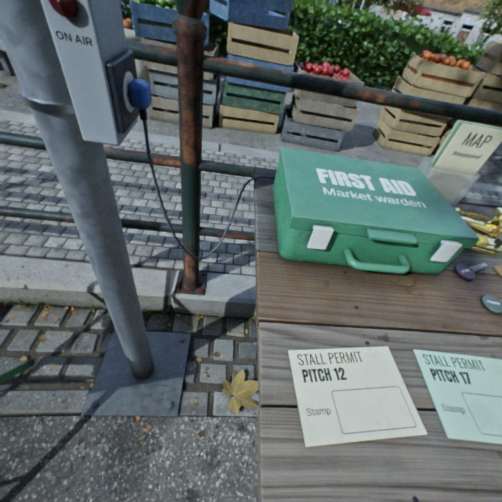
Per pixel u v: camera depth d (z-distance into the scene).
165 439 0.894
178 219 1.473
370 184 0.528
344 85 0.675
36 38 0.318
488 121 0.741
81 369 0.996
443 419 0.339
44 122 0.378
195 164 0.792
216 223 1.502
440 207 0.512
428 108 0.711
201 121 0.725
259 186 0.644
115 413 0.916
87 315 1.141
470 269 0.543
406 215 0.471
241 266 1.315
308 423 0.311
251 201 1.699
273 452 0.287
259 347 0.370
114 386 0.970
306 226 0.430
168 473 0.838
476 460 0.316
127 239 1.314
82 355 1.037
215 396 1.010
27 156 1.641
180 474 0.841
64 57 0.321
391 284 0.490
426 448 0.315
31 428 0.863
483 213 0.737
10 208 0.905
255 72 0.647
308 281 0.462
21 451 0.825
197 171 0.813
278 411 0.315
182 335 1.142
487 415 0.353
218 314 1.242
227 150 2.111
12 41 0.318
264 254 0.490
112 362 1.024
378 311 0.442
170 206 1.538
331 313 0.424
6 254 1.156
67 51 0.318
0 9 0.300
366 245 0.462
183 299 1.157
